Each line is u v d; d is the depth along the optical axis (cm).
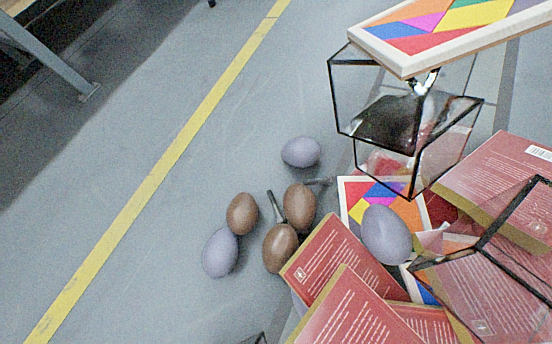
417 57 13.0
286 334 28.2
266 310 30.2
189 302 33.1
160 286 35.3
